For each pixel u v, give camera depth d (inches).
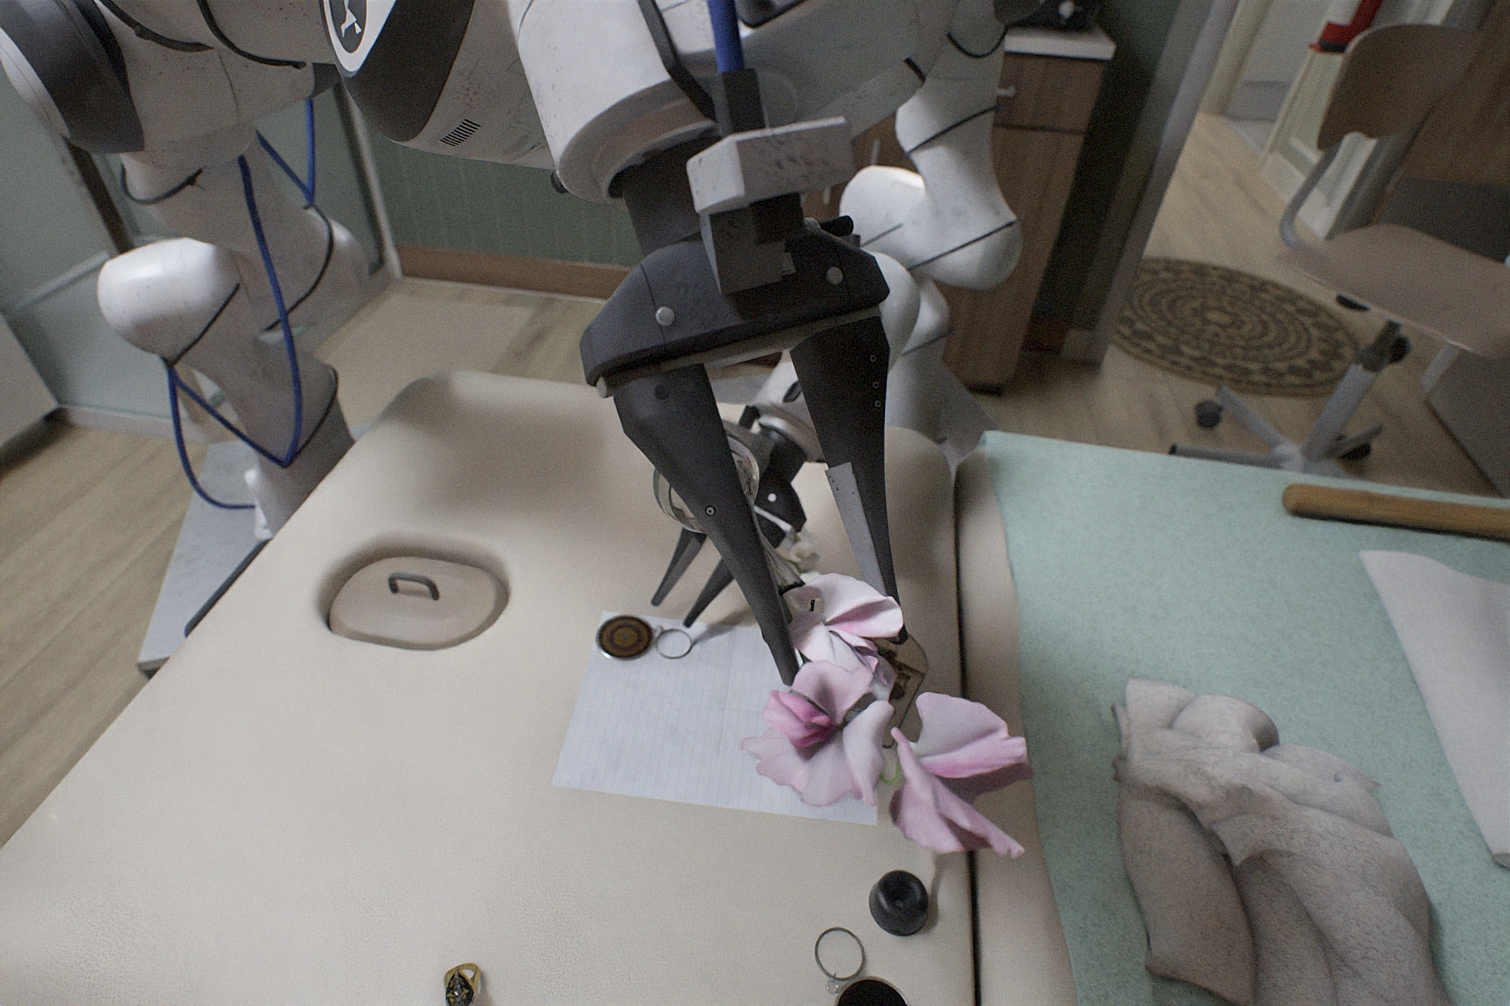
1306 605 29.16
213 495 43.16
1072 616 28.27
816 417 11.49
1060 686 25.97
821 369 10.95
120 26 19.71
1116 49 70.55
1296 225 124.43
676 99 9.75
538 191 88.50
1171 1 67.63
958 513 33.91
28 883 20.33
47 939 19.37
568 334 89.89
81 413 72.82
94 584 59.84
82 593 59.14
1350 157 116.61
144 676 53.91
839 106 27.51
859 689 9.45
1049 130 64.53
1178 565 30.48
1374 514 32.00
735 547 10.39
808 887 21.05
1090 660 26.84
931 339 43.13
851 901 20.82
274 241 30.68
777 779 9.17
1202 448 71.08
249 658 25.80
